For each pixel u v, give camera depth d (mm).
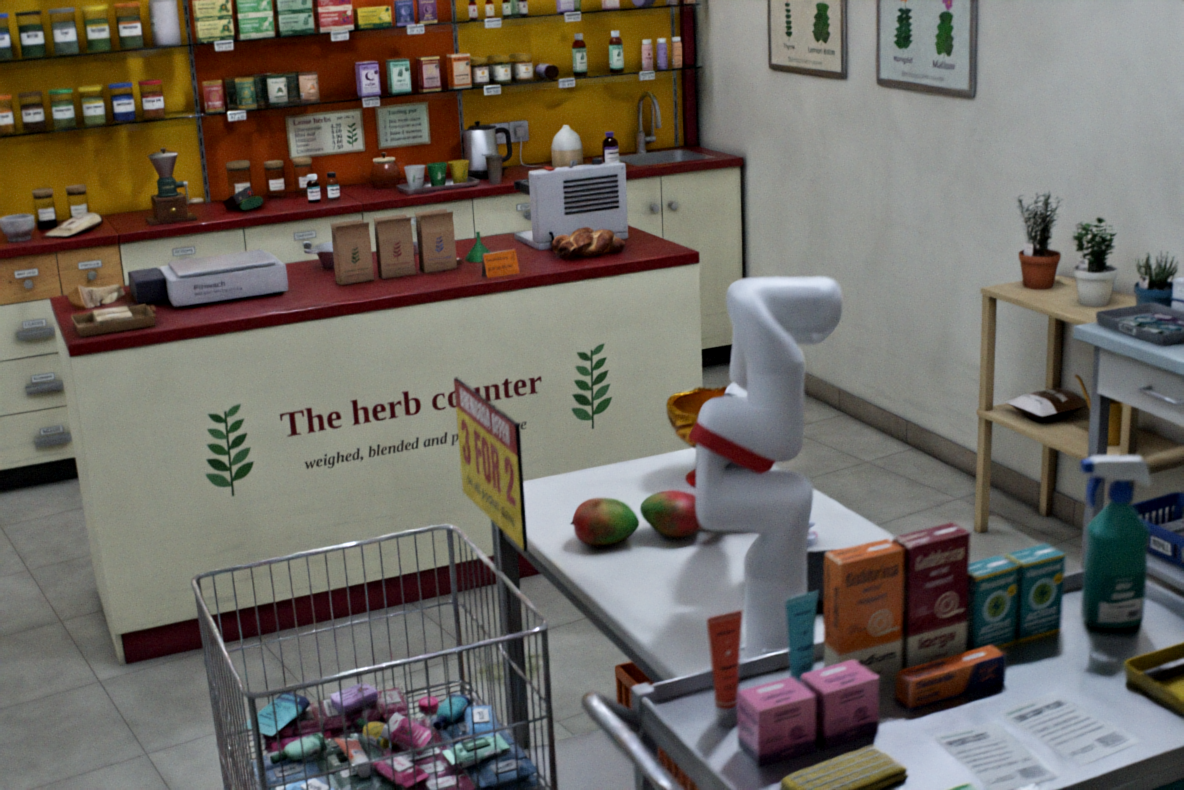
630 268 4349
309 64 5830
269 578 4160
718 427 2217
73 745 3668
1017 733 1830
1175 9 3928
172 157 5382
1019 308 4747
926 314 5222
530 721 2470
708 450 2222
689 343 4500
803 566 2259
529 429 4362
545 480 3139
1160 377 3495
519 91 6205
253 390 4001
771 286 2254
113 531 3947
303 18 5596
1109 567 2044
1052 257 4332
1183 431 4166
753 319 2209
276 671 4001
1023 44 4514
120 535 3958
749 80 6081
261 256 4206
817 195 5752
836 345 5807
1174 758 1733
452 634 4166
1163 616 2104
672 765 3041
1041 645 2044
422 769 2545
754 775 1774
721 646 1856
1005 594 2019
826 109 5590
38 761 3600
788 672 2011
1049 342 4581
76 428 4060
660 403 4515
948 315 5104
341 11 5645
